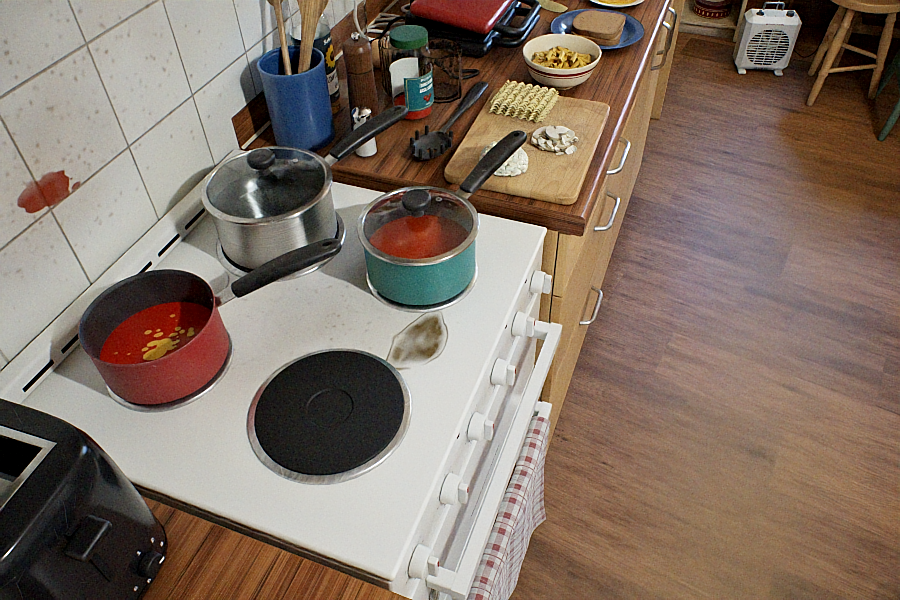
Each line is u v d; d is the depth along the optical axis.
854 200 2.522
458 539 0.991
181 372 0.825
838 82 3.119
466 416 0.862
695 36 3.476
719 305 2.172
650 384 1.963
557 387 1.503
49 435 0.579
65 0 0.829
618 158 1.576
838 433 1.834
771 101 3.020
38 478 0.551
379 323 0.944
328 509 0.753
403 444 0.808
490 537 1.097
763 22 3.033
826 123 2.886
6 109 0.792
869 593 1.543
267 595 0.670
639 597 1.550
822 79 2.900
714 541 1.636
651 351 2.048
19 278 0.861
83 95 0.886
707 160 2.722
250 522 0.745
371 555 0.715
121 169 0.975
